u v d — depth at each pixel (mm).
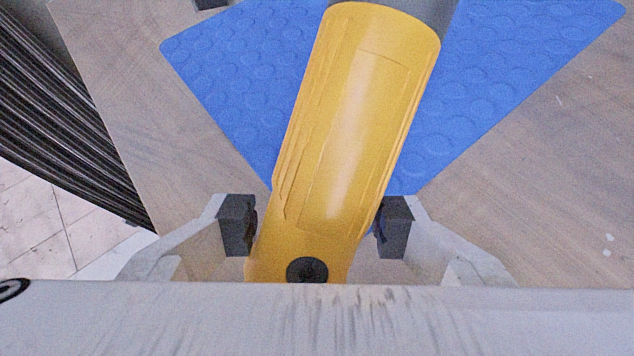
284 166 85
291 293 53
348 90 74
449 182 183
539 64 223
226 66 254
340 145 76
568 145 189
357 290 54
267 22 283
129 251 1073
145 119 235
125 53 283
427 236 81
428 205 176
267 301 51
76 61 283
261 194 190
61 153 497
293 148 83
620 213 164
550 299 52
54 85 422
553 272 151
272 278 84
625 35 235
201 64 259
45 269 1066
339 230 81
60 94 426
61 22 323
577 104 205
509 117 204
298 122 83
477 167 186
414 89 79
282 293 53
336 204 79
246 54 260
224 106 230
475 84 218
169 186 200
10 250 1118
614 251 154
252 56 258
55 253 1095
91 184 584
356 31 72
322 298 52
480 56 233
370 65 73
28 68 379
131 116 238
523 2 264
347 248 84
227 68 253
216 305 50
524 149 190
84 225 1146
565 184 175
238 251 94
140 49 284
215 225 86
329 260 82
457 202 175
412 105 80
